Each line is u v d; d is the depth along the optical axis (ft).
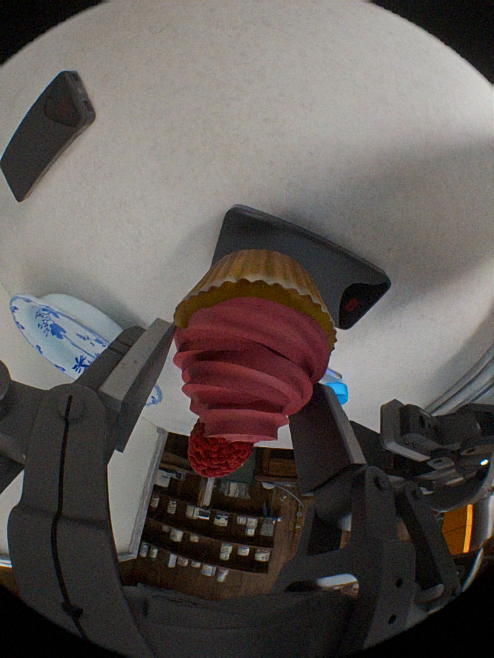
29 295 0.547
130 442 2.166
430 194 0.293
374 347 0.722
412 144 0.228
